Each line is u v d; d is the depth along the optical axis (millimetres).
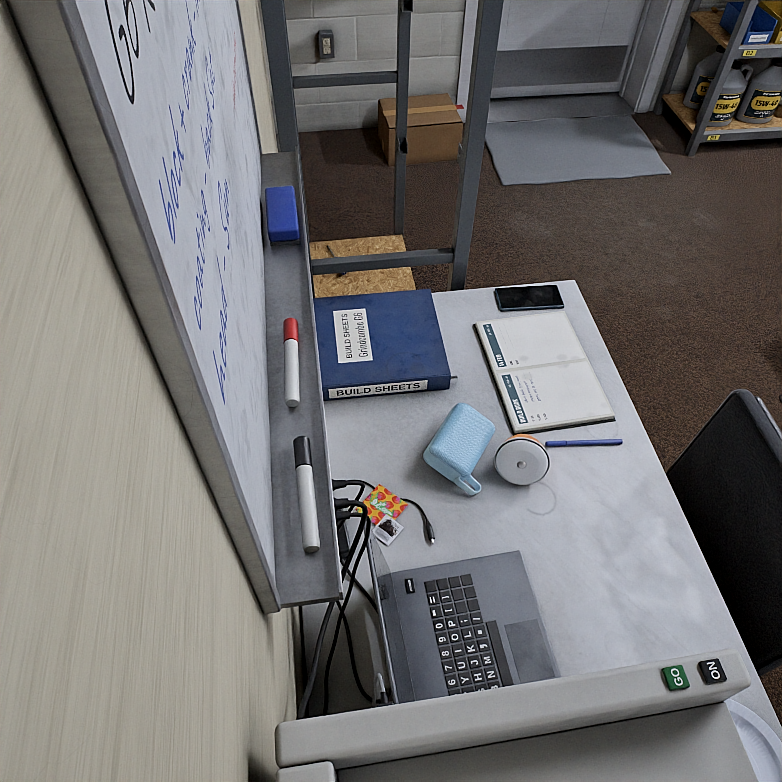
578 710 464
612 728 499
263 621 618
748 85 3489
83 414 223
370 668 992
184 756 298
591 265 2715
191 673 329
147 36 326
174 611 311
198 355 375
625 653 1011
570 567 1099
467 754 487
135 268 278
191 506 372
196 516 382
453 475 1172
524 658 989
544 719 461
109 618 226
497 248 2772
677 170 3172
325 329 1369
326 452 728
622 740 494
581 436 1268
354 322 1383
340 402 1309
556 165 3166
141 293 289
